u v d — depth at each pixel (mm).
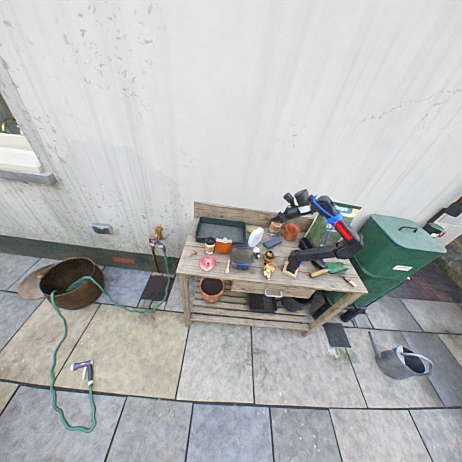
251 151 1007
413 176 1063
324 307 1580
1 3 639
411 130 897
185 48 730
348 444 1091
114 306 1545
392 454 1072
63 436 951
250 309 1492
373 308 1901
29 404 1018
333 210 720
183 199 1244
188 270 961
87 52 743
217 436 1051
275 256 1139
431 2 607
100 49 736
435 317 1914
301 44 708
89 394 1089
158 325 1483
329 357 1478
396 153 979
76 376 1158
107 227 1403
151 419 1065
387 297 2041
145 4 647
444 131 891
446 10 616
